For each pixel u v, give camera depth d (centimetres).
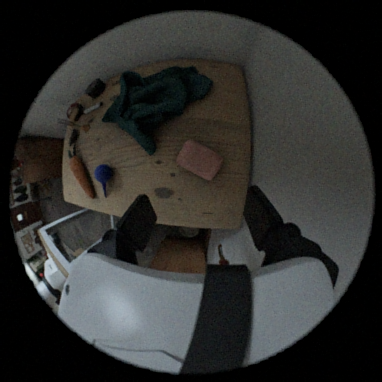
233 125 21.3
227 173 23.7
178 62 16.9
